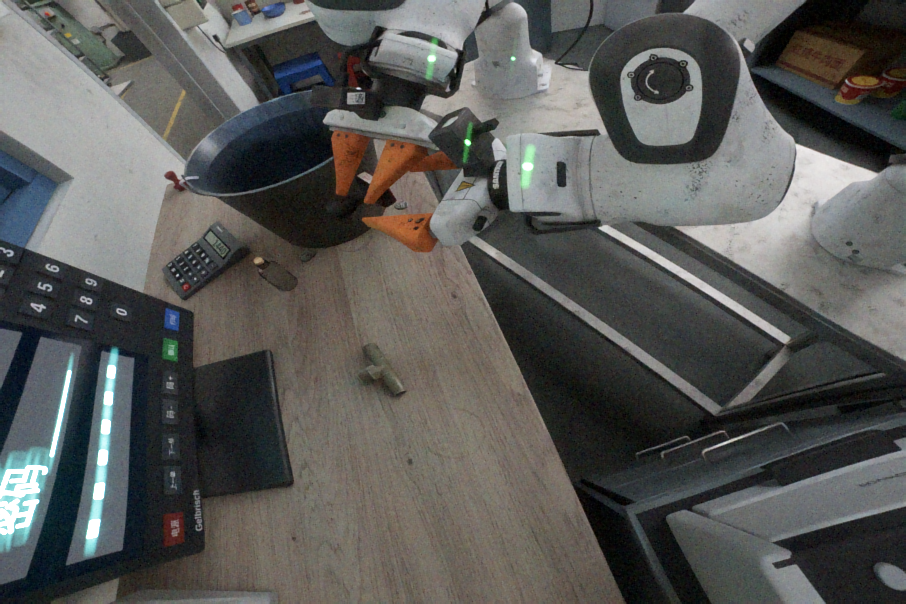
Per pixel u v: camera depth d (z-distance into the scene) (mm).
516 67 800
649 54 197
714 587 319
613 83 214
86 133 751
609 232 1375
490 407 529
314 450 533
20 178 610
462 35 357
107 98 853
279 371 616
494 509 450
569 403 1201
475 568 411
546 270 1490
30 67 662
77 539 299
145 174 927
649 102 212
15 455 293
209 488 503
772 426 520
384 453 516
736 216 245
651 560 384
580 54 2396
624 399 1173
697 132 209
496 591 392
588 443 1119
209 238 796
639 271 1415
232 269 764
